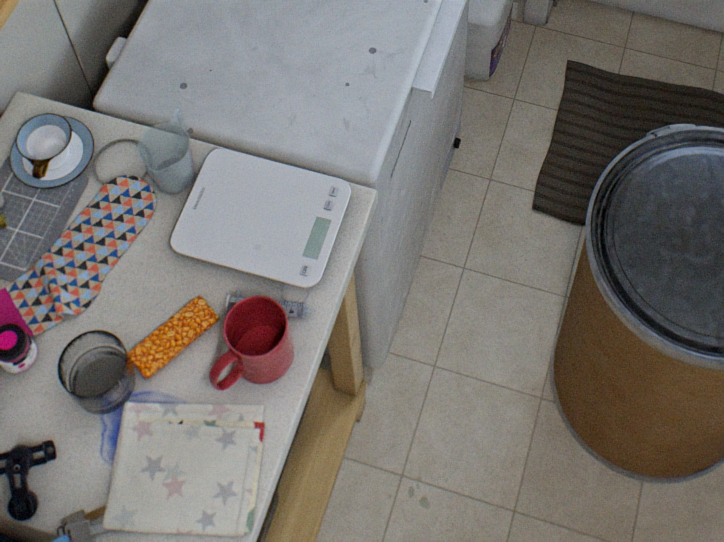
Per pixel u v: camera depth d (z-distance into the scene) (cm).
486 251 260.6
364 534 225.1
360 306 215.7
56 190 168.5
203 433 147.7
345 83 185.9
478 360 245.7
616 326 190.2
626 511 227.8
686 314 183.8
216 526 140.9
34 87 188.4
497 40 276.9
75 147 171.9
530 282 256.2
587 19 299.2
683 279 187.3
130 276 160.9
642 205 195.2
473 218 265.4
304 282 158.3
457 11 197.0
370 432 236.7
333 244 163.9
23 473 141.4
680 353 179.8
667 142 203.6
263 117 182.1
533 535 225.1
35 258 162.2
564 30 297.0
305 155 178.1
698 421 202.2
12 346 149.0
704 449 216.7
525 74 289.0
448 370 244.4
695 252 190.1
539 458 233.8
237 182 167.4
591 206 194.8
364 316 219.0
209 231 162.8
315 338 155.7
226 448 146.7
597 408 217.7
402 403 240.2
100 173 170.4
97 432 148.2
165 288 159.9
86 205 167.3
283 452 147.2
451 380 243.1
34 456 146.4
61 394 151.1
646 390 197.6
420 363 245.3
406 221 221.5
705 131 204.1
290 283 158.4
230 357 145.5
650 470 226.9
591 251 189.9
